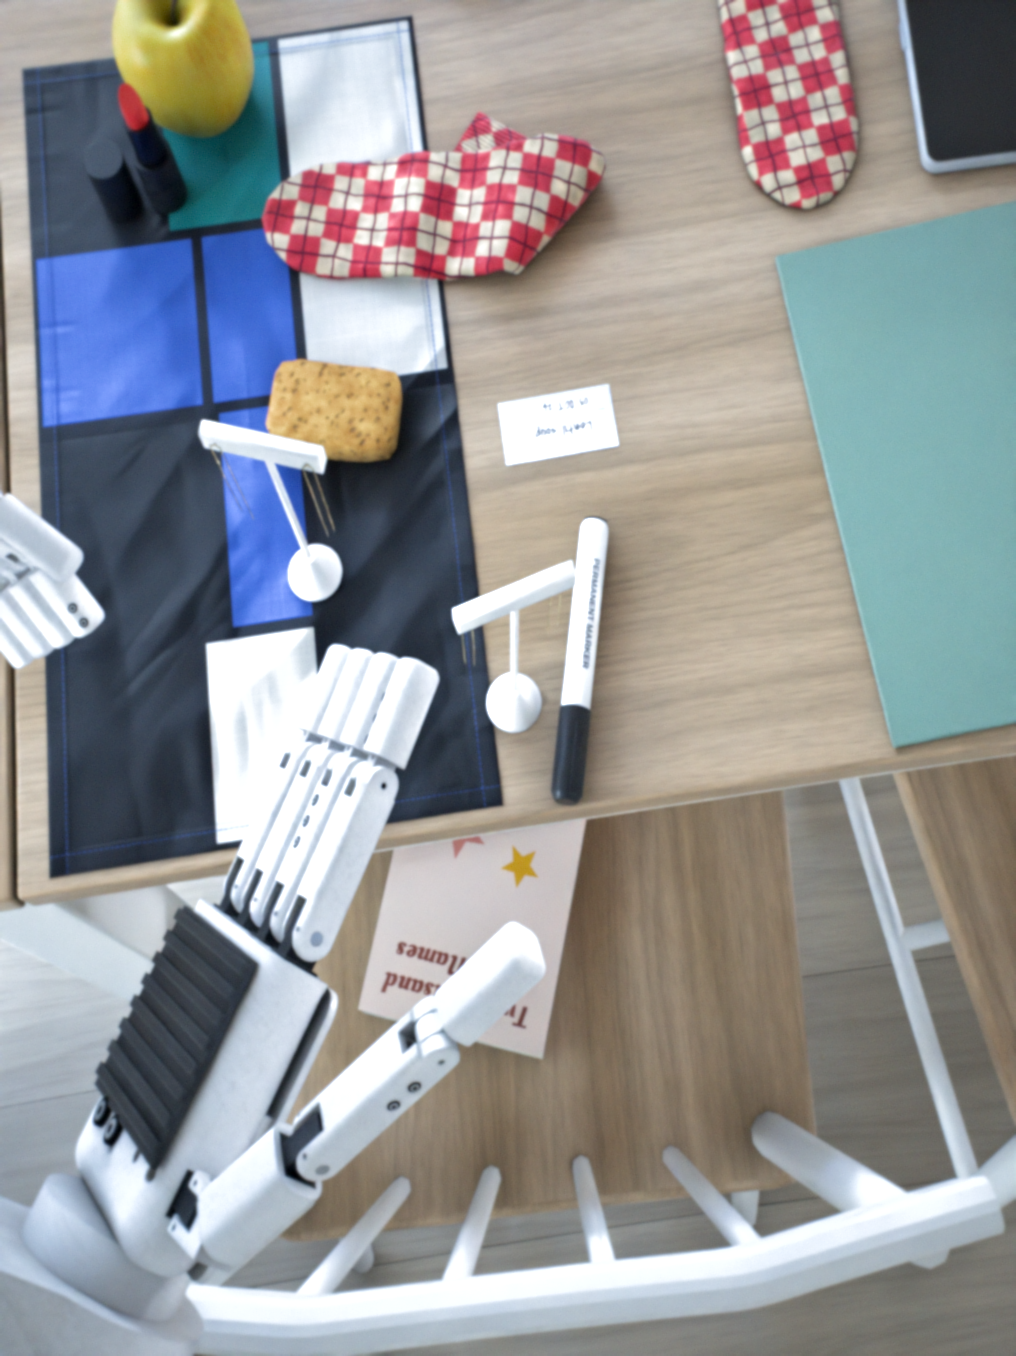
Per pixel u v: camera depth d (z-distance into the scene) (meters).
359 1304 0.612
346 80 0.873
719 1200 0.779
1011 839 1.026
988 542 0.770
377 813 0.442
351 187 0.847
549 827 1.026
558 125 0.859
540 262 0.835
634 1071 0.994
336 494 0.799
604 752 0.752
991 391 0.794
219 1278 0.746
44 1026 1.478
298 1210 0.394
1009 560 0.767
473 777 0.751
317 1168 0.389
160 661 0.777
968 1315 1.365
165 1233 0.417
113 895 0.925
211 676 0.773
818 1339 1.365
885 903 1.274
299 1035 0.434
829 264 0.821
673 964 1.013
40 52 0.889
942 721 0.745
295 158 0.860
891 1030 1.437
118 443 0.814
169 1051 0.440
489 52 0.875
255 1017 0.426
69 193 0.860
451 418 0.809
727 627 0.768
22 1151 1.446
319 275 0.834
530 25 0.879
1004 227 0.821
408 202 0.833
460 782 0.750
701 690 0.759
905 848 1.486
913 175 0.838
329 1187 0.983
